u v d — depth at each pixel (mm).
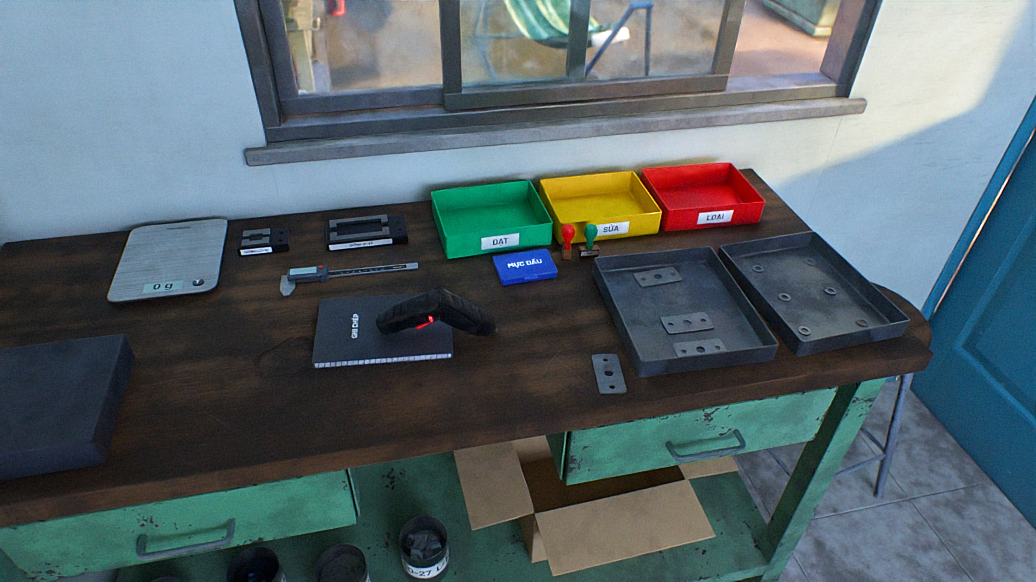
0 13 1016
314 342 1038
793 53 4466
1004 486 1857
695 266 1221
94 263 1196
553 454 1160
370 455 916
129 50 1086
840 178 1596
